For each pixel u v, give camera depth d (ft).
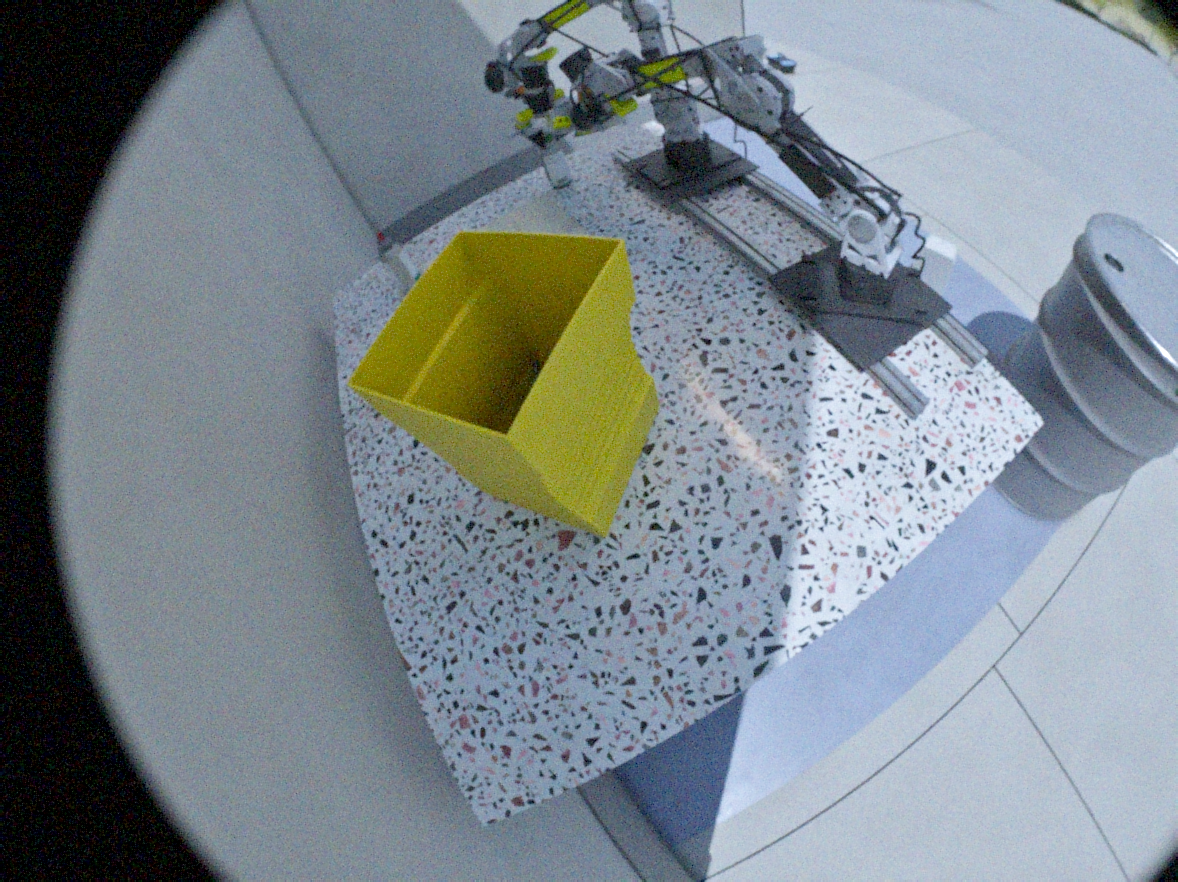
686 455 2.084
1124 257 2.533
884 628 4.101
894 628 4.085
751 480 1.998
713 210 2.886
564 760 1.525
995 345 5.455
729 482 2.005
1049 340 3.249
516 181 3.426
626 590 1.835
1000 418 1.992
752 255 2.497
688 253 2.697
